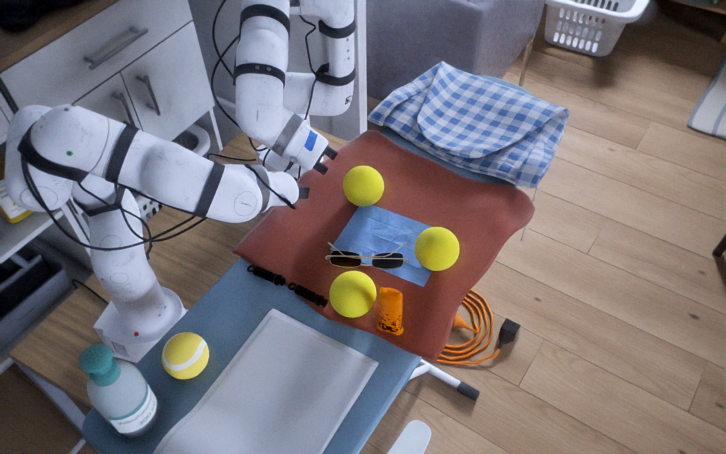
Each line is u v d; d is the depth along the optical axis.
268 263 1.101
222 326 1.027
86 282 1.328
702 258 2.210
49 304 2.028
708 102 2.676
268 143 1.116
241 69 1.033
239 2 1.957
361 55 1.830
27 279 2.041
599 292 2.131
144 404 0.880
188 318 1.038
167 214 1.437
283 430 0.916
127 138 0.860
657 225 2.300
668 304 2.100
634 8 2.699
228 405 0.940
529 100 1.328
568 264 2.202
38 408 1.917
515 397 1.909
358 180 1.124
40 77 1.625
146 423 0.905
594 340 2.022
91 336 1.250
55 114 0.824
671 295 2.121
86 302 1.298
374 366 0.978
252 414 0.931
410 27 1.999
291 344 0.999
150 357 0.996
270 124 1.056
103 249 0.905
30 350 1.234
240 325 1.028
